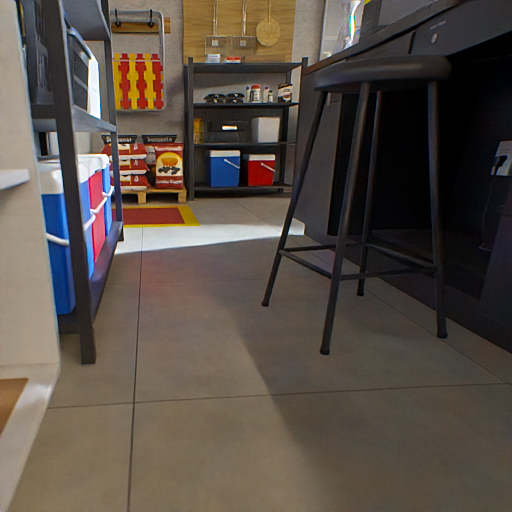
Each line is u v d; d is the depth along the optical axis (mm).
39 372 852
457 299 1341
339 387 1008
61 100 907
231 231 2759
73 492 715
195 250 2288
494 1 1160
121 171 3931
